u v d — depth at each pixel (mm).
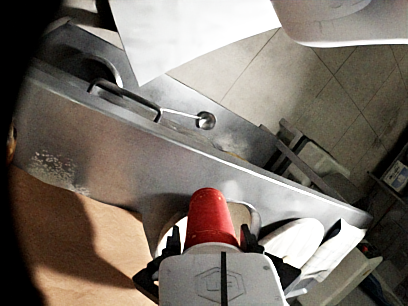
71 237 208
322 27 188
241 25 436
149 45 354
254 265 209
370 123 2430
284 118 1714
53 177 227
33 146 186
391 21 176
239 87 1361
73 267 178
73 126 221
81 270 185
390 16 175
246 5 412
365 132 2472
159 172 348
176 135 355
